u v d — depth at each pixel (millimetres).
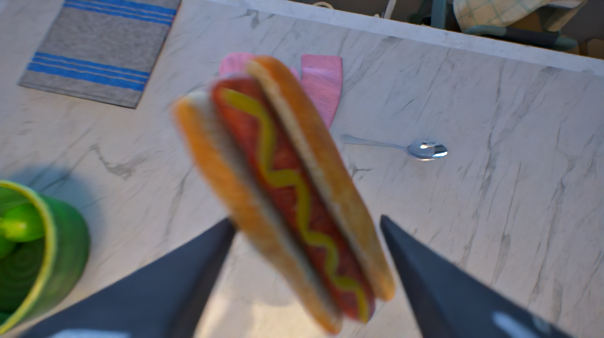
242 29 514
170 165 437
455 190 430
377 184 431
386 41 509
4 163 436
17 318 304
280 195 110
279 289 387
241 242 404
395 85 482
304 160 111
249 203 107
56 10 522
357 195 126
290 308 380
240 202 106
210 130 100
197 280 85
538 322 71
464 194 428
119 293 77
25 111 462
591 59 503
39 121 457
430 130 458
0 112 461
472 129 460
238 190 104
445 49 505
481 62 498
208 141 99
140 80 472
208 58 495
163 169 435
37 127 454
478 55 502
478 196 427
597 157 447
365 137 454
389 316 378
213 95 97
